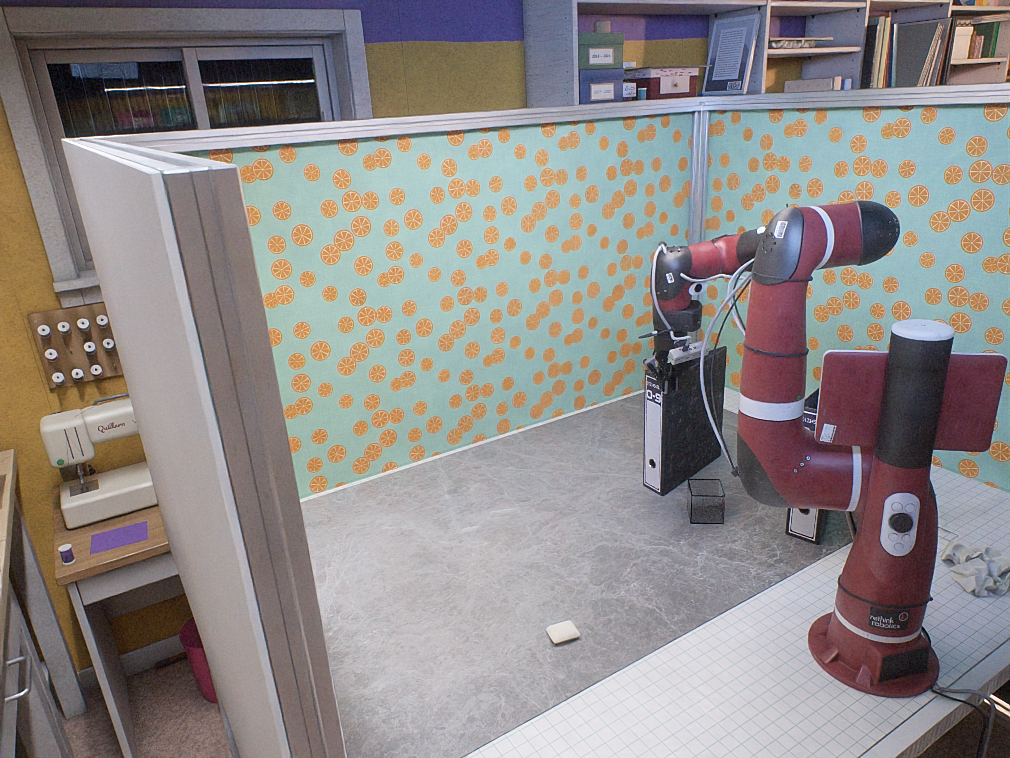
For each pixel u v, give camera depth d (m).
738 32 2.802
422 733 1.177
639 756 1.117
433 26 2.368
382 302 1.880
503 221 2.005
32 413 2.086
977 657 1.268
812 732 1.141
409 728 1.188
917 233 1.792
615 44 2.416
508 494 1.872
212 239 0.415
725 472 1.917
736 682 1.245
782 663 1.280
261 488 0.474
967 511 1.691
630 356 2.410
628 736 1.153
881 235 1.157
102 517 1.949
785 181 2.075
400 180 1.813
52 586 2.249
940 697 1.195
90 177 0.860
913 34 3.269
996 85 1.537
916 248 1.803
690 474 1.898
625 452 2.055
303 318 1.780
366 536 1.725
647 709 1.201
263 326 0.436
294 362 1.800
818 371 2.133
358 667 1.323
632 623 1.393
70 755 1.842
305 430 1.867
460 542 1.680
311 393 1.847
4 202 1.912
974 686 1.213
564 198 2.091
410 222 1.859
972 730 2.062
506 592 1.501
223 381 0.433
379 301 1.875
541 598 1.477
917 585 1.174
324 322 1.812
